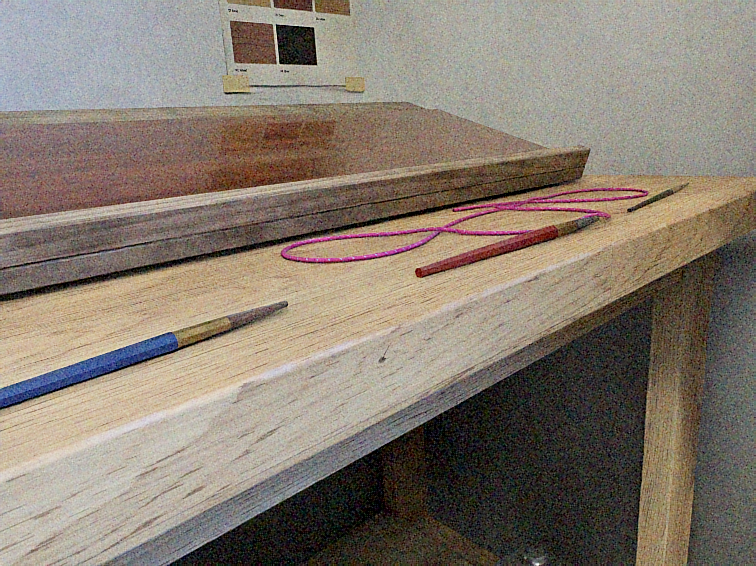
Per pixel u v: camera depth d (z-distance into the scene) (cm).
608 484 100.7
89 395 20.4
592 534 105.5
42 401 20.2
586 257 36.7
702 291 69.3
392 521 114.9
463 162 59.4
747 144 74.3
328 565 104.3
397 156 58.7
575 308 36.8
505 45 96.5
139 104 77.7
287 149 55.0
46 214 34.7
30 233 33.1
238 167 48.4
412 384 27.0
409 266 36.2
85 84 72.9
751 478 83.1
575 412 102.4
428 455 132.4
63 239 34.5
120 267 37.8
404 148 61.9
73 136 48.9
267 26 88.5
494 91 100.0
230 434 20.6
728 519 86.8
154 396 20.0
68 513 17.2
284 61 91.4
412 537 110.0
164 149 49.5
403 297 29.7
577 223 42.9
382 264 37.2
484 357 30.7
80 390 20.9
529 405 109.6
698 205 52.0
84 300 33.1
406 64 109.5
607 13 83.4
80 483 17.3
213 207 40.6
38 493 16.6
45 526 16.8
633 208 51.1
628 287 41.7
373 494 121.5
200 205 39.8
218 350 23.9
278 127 61.6
